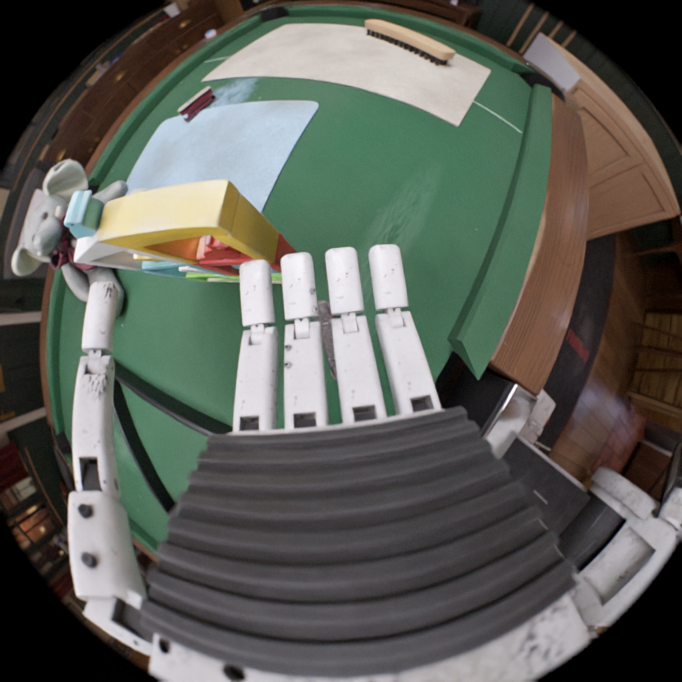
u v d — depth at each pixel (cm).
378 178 23.1
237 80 20.4
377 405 7.5
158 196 5.8
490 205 22.9
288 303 9.4
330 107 21.7
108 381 5.1
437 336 25.0
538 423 67.2
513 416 21.6
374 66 19.5
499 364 21.2
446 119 20.9
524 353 20.9
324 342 22.1
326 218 23.9
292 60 19.3
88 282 20.4
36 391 60.8
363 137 22.4
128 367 26.7
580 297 96.4
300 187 23.5
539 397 66.1
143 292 25.3
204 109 21.4
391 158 22.7
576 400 103.7
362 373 8.2
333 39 17.9
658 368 60.6
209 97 19.4
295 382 8.0
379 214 23.7
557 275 19.8
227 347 25.7
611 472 15.5
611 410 104.3
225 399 26.5
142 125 21.0
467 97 19.8
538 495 27.9
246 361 8.6
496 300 20.5
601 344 99.2
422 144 22.2
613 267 91.4
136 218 5.7
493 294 20.4
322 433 5.5
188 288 25.1
